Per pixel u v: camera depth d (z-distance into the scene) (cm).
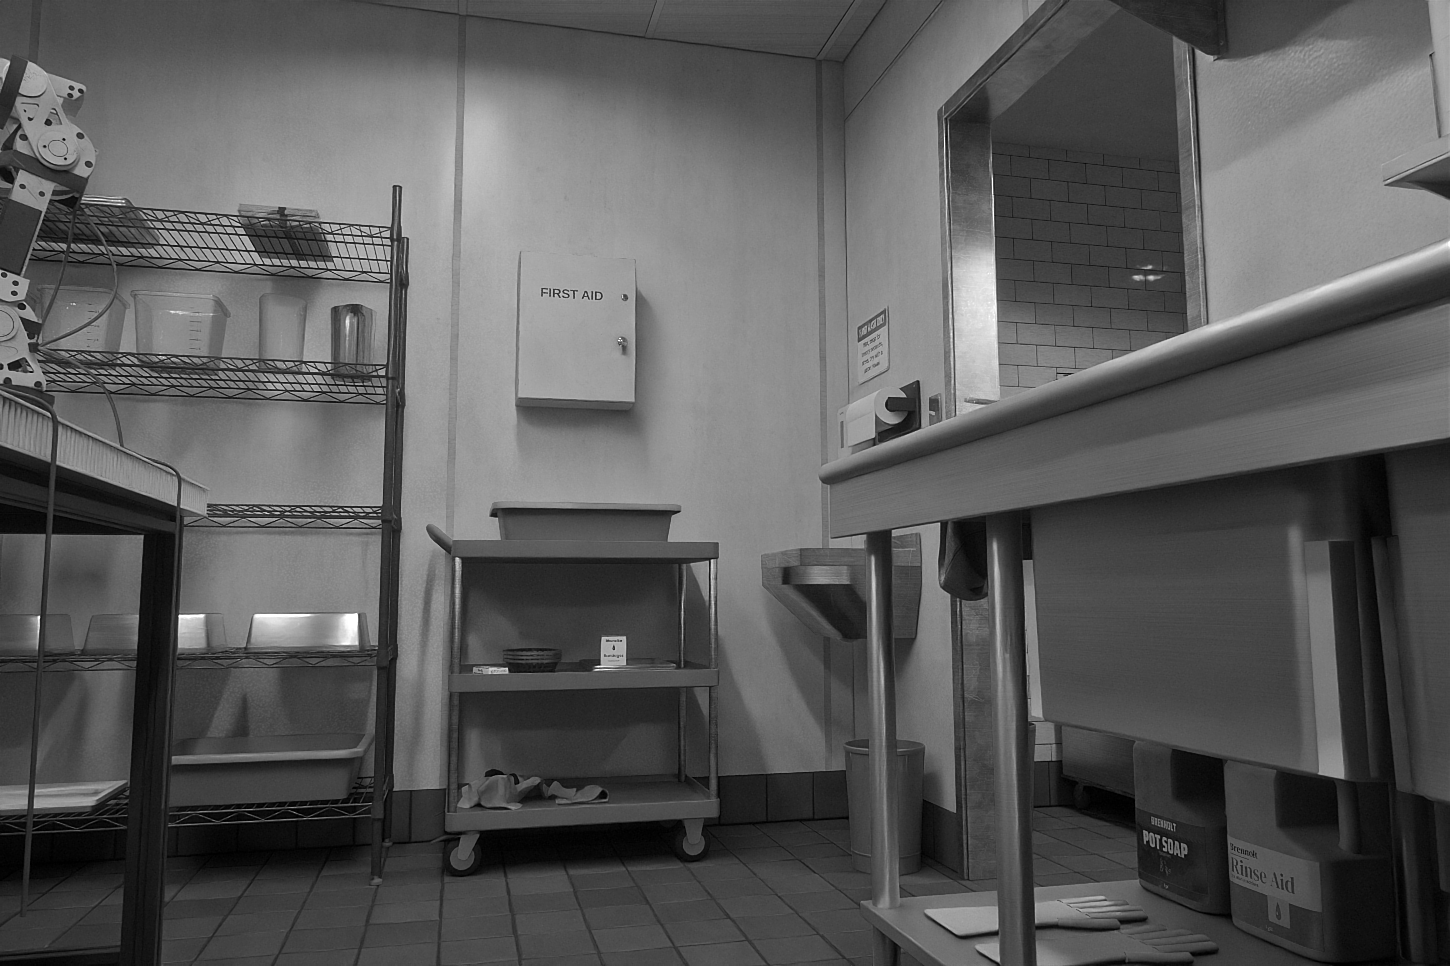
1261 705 85.3
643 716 334.3
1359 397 69.1
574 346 326.0
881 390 306.6
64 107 132.3
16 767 291.3
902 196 322.1
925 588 299.7
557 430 337.4
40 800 261.5
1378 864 133.7
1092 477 98.1
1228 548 89.0
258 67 327.0
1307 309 71.2
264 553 312.5
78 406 304.7
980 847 271.3
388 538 277.4
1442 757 69.6
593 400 325.8
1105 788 339.3
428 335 330.8
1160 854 161.1
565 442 337.6
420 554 323.2
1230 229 183.3
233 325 317.2
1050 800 365.0
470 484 329.0
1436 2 127.6
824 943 221.2
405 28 339.4
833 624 301.6
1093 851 299.6
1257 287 176.7
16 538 297.2
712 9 341.7
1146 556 99.6
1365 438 68.6
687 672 290.6
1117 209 397.2
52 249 307.4
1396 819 135.3
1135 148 393.7
